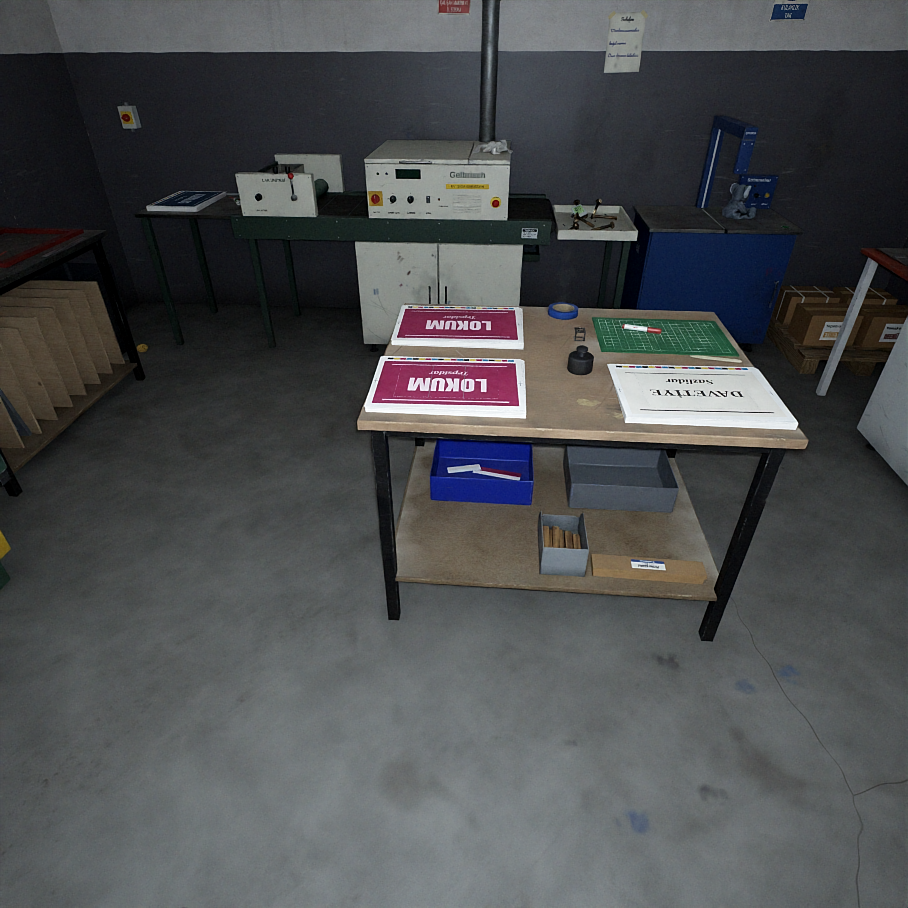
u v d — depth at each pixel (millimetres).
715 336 2103
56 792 1672
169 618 2173
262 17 3661
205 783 1691
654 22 3511
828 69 3566
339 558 2421
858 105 3654
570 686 1940
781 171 3891
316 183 3866
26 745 1784
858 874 1502
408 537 2200
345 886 1484
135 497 2749
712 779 1695
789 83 3621
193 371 3790
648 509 2305
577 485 2270
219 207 3756
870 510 2655
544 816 1616
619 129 3835
